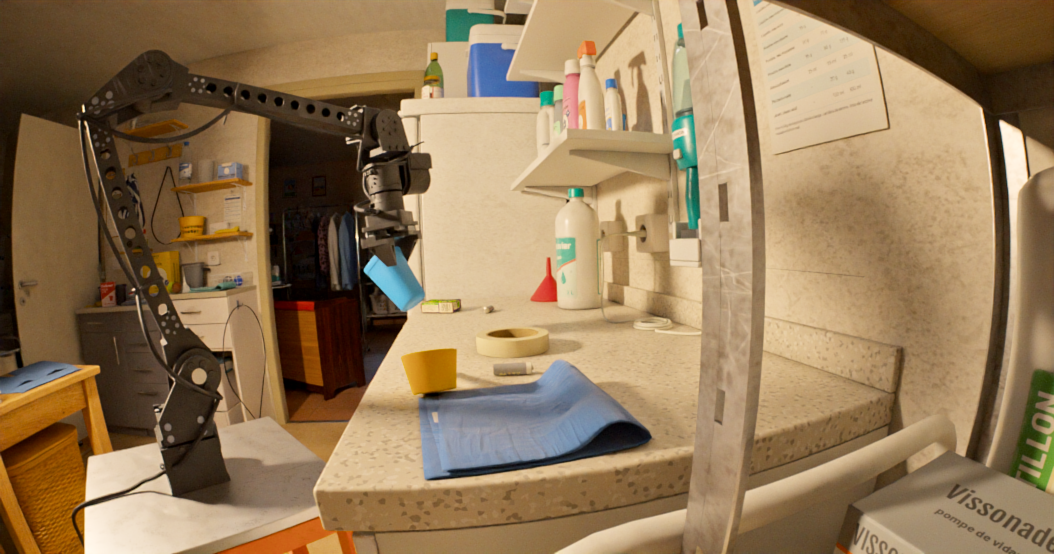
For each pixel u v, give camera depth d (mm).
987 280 242
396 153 721
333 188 5983
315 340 2910
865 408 344
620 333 774
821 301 481
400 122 694
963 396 266
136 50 1702
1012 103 177
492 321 957
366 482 280
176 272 2170
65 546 656
